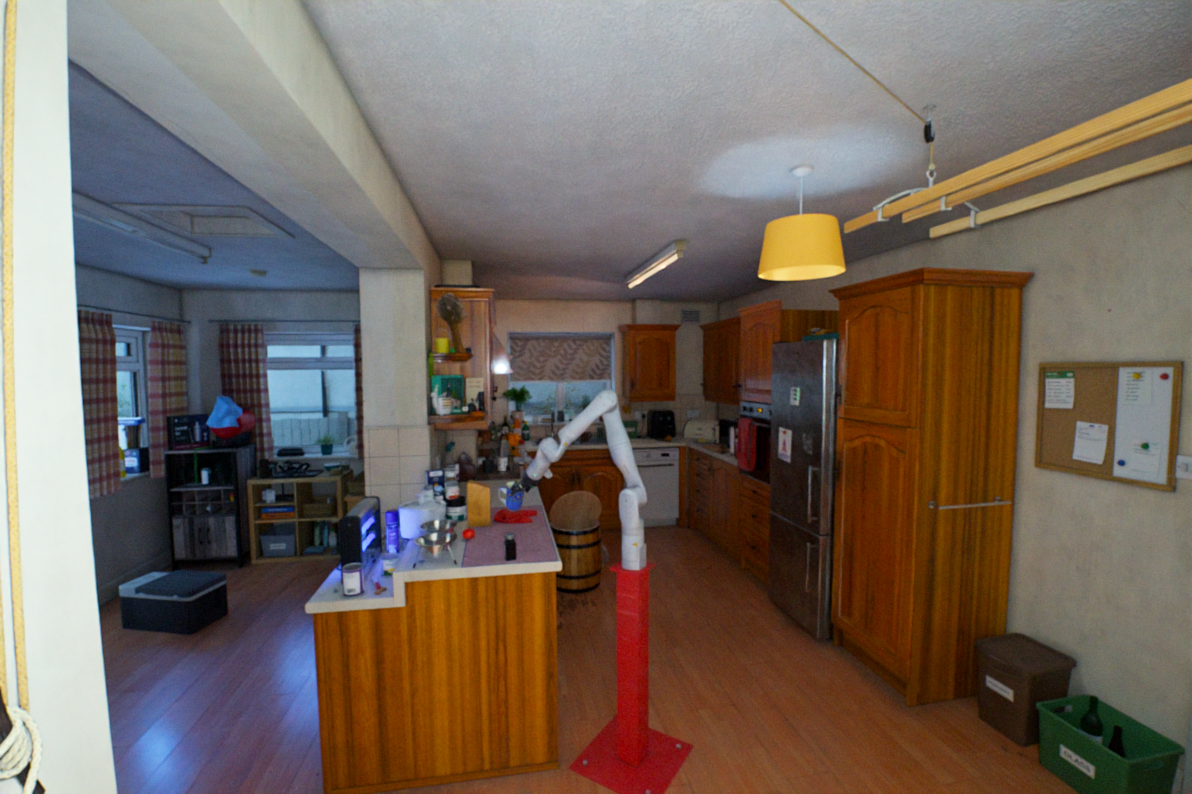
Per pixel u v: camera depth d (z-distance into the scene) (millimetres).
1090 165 1895
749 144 1752
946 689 2523
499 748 2086
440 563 2043
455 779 2056
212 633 3235
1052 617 2349
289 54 970
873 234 2942
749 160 1889
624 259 3615
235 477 4276
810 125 1610
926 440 2413
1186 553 1856
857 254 3468
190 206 2304
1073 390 2243
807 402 3149
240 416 4364
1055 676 2159
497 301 5547
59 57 446
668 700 2582
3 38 391
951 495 2457
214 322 4710
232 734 2320
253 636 3206
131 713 2447
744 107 1499
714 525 4770
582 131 1652
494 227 2772
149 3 718
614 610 3568
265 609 3577
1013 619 2539
